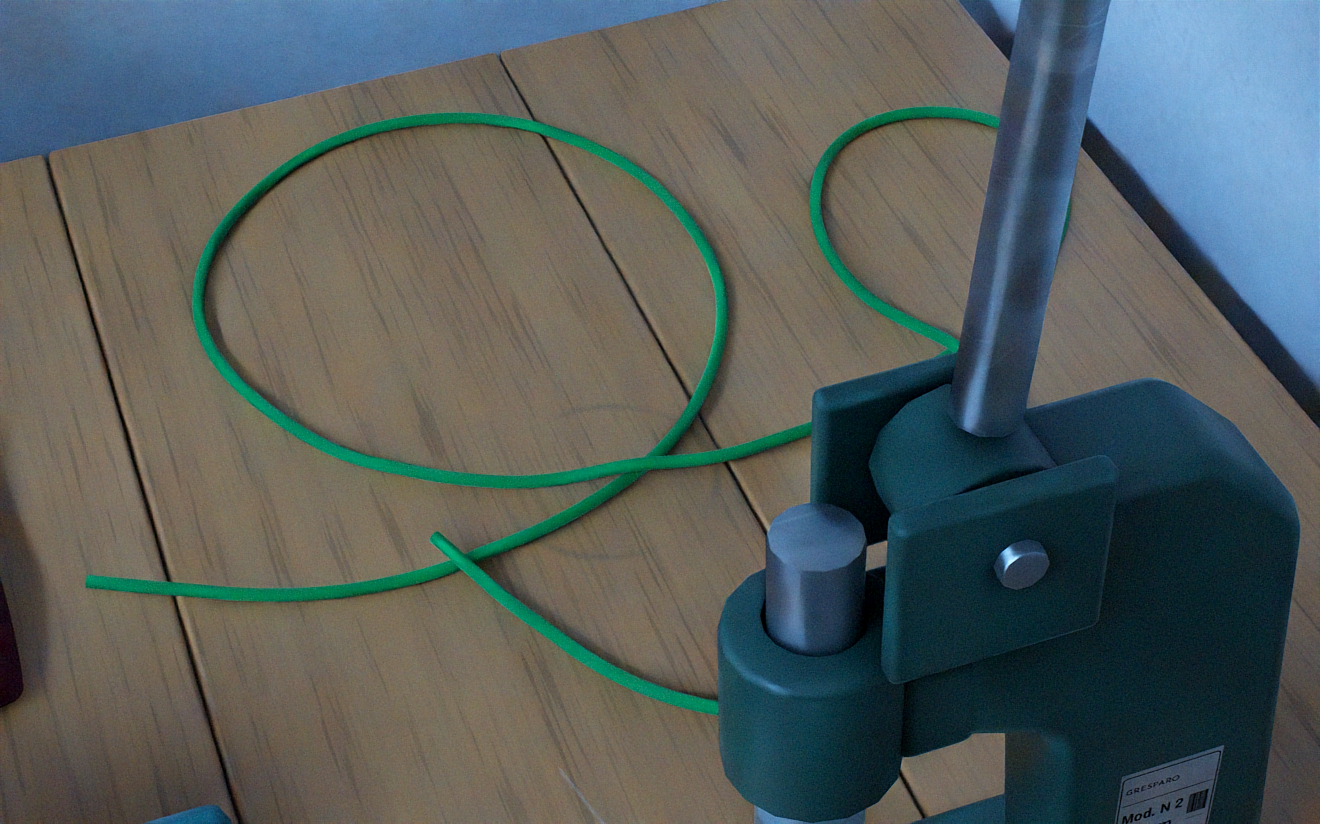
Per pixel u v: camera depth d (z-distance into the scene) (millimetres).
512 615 595
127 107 782
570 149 738
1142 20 717
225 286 694
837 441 408
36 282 699
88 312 689
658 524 617
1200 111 697
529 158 735
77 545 618
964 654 405
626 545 612
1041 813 467
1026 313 375
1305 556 601
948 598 394
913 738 428
